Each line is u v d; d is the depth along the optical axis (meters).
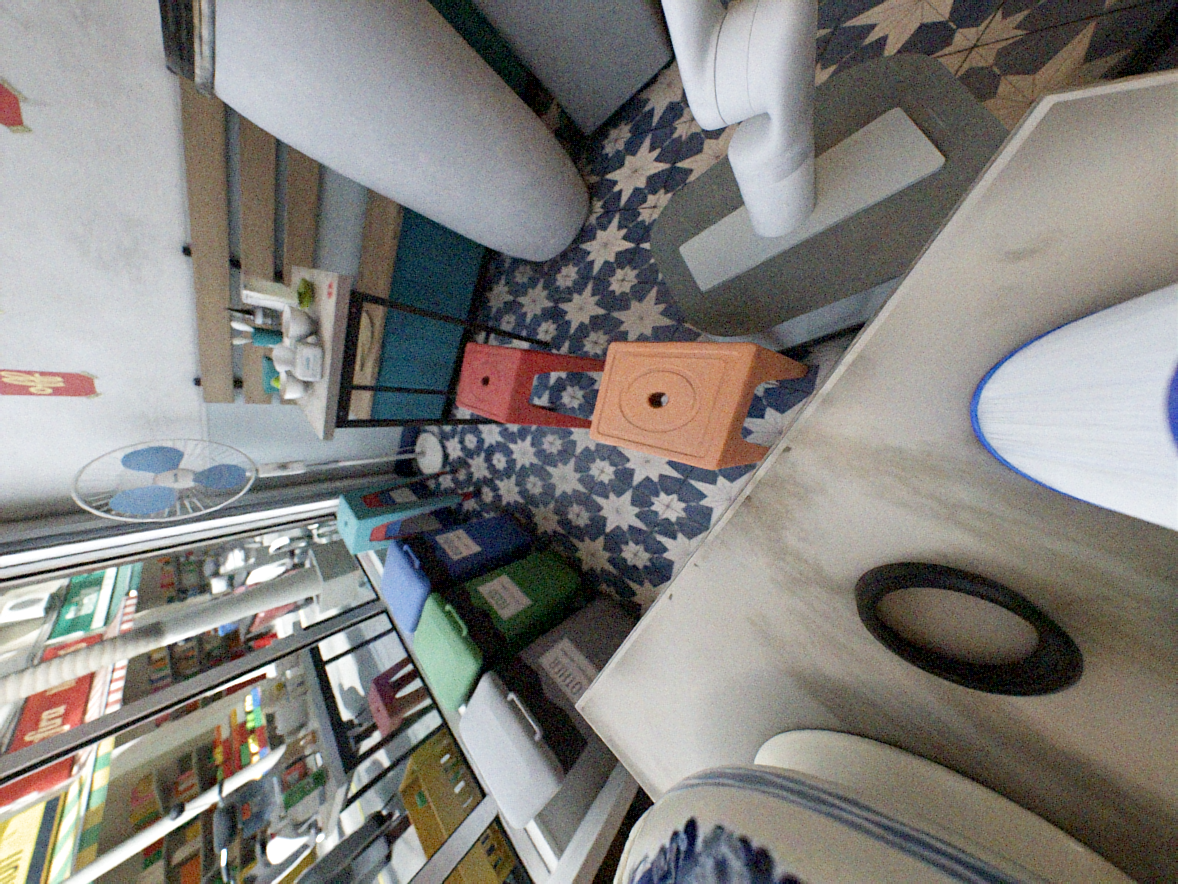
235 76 0.586
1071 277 0.115
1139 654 0.110
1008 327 0.124
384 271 1.273
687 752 0.220
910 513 0.144
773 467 0.178
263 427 1.563
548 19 0.804
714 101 0.310
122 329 1.119
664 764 0.232
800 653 0.174
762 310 0.558
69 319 1.037
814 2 0.255
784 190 0.424
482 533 1.336
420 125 0.711
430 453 1.989
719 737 0.205
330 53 0.577
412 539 1.179
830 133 0.488
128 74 0.890
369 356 1.433
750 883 0.097
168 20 0.511
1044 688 0.113
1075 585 0.117
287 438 1.662
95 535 1.198
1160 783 0.108
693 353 0.493
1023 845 0.117
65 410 1.130
